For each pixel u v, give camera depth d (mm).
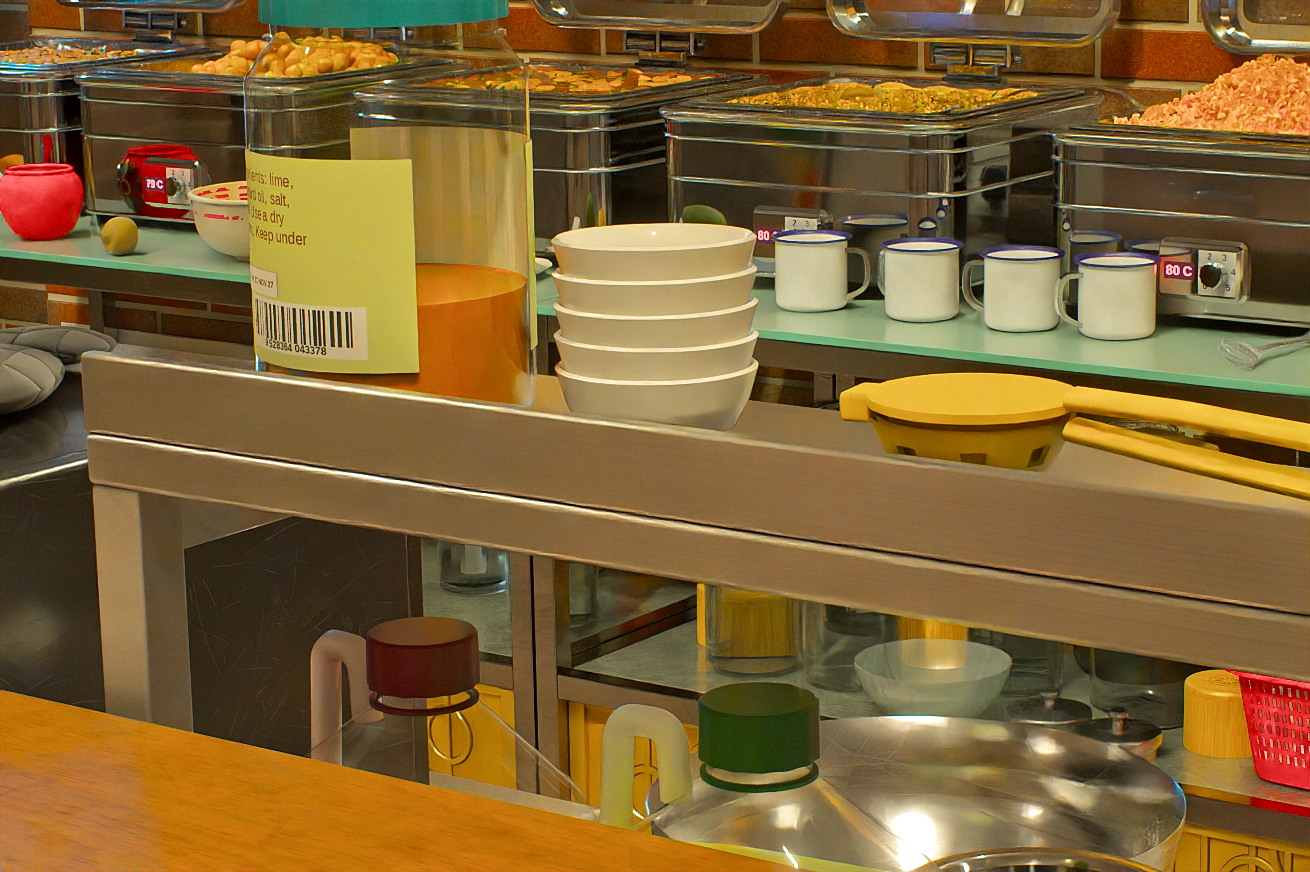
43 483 1351
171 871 968
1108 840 1432
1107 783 1440
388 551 1549
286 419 1078
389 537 1549
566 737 3546
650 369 1053
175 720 1162
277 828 1005
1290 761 3066
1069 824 1453
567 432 1005
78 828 1009
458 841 990
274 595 1483
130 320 4806
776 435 1111
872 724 1489
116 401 1126
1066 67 3775
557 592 3501
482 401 1030
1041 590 912
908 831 1482
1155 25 3699
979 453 986
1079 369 3049
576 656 3584
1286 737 3060
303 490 1079
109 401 1128
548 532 1018
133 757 1081
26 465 1364
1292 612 867
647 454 988
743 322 1067
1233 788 3081
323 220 1097
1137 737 3162
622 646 3622
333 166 1092
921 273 3265
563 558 1017
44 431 1433
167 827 1008
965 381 1028
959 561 927
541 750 3550
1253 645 874
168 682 1156
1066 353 3096
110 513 1142
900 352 3167
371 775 1057
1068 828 1453
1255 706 3072
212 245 3768
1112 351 3102
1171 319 3274
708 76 3914
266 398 1082
